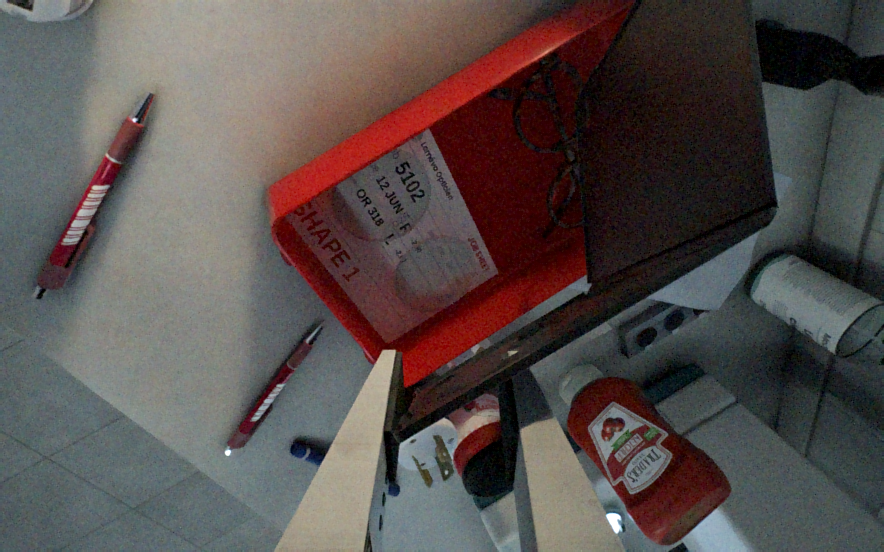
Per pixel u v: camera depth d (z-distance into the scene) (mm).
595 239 266
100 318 309
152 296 314
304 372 391
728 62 145
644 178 204
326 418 426
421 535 582
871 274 520
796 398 725
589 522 106
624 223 226
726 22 145
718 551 521
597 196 261
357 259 346
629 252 221
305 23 267
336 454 122
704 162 159
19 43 229
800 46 353
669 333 532
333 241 332
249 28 259
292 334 368
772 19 381
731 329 599
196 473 1599
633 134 213
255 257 326
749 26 133
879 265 507
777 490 460
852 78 333
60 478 1420
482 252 384
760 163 129
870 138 443
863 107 435
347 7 271
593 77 262
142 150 270
